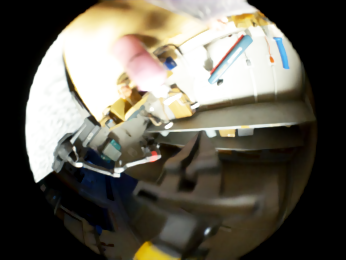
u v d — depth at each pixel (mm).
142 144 689
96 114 328
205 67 421
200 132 126
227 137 822
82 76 74
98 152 1141
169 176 77
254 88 404
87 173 1999
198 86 711
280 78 170
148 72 109
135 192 80
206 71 440
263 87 347
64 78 59
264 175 741
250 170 1036
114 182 3400
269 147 402
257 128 604
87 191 1194
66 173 851
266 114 351
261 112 394
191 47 264
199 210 1082
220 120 644
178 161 77
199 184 54
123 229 803
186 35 189
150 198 86
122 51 82
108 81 189
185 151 97
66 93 100
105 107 391
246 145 605
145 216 1412
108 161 1077
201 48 331
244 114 507
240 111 553
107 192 2058
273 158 644
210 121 715
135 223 1237
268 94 345
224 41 291
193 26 127
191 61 430
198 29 155
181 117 1004
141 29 76
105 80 168
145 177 1761
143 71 107
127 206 1912
